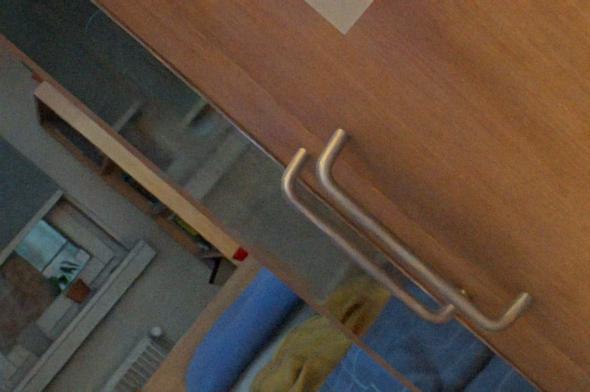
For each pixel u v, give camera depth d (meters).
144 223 4.572
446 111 0.447
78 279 4.556
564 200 0.440
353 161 0.607
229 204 1.007
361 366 2.111
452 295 0.578
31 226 4.395
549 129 0.393
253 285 3.109
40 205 4.419
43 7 0.826
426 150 0.506
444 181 0.526
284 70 0.552
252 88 0.624
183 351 3.245
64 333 4.380
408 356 1.038
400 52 0.428
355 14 0.425
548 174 0.429
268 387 2.568
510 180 0.463
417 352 0.982
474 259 0.606
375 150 0.561
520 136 0.416
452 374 0.953
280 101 0.606
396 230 0.672
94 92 0.998
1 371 4.472
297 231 0.885
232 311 3.077
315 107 0.570
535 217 0.481
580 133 0.378
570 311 0.564
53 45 0.938
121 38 0.731
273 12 0.490
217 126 0.757
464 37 0.377
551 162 0.417
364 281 0.868
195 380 2.917
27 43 1.027
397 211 0.633
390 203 0.630
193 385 2.913
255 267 3.333
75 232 4.613
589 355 0.610
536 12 0.328
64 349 4.380
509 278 0.590
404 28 0.405
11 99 4.465
